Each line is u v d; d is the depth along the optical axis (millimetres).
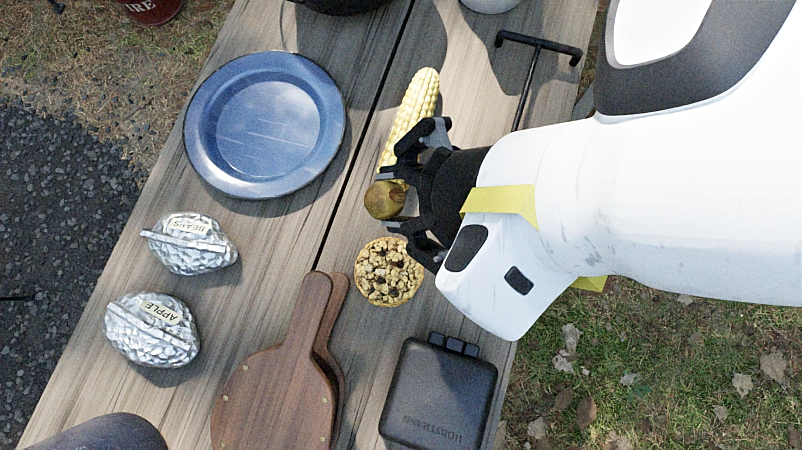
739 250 155
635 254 188
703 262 167
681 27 177
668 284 190
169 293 574
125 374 549
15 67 1630
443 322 546
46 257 1420
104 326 530
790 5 161
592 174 203
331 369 526
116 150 1511
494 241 236
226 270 579
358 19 676
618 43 200
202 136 615
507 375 525
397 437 482
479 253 236
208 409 532
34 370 1322
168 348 522
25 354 1338
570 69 633
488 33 657
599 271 227
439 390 492
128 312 522
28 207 1472
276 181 590
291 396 467
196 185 615
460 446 476
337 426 509
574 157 215
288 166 612
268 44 673
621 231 188
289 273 573
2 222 1462
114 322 527
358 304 557
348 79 648
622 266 201
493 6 645
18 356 1333
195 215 569
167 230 556
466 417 483
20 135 1551
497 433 1207
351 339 546
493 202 240
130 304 533
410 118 577
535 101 622
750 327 1247
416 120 577
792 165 141
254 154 620
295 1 577
